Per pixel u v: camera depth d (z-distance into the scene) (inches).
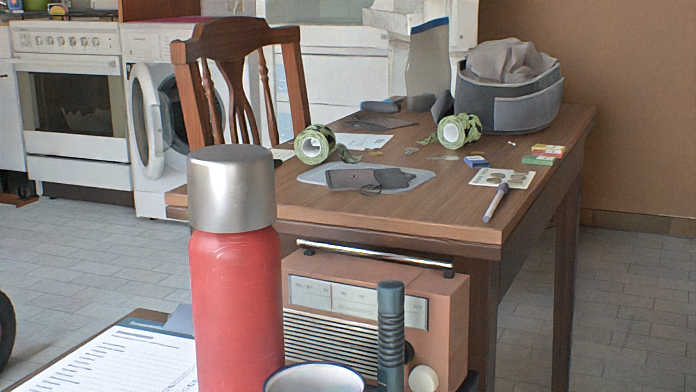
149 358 34.87
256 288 26.20
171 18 135.33
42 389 32.39
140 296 104.16
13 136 145.41
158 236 127.88
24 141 144.87
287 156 50.47
